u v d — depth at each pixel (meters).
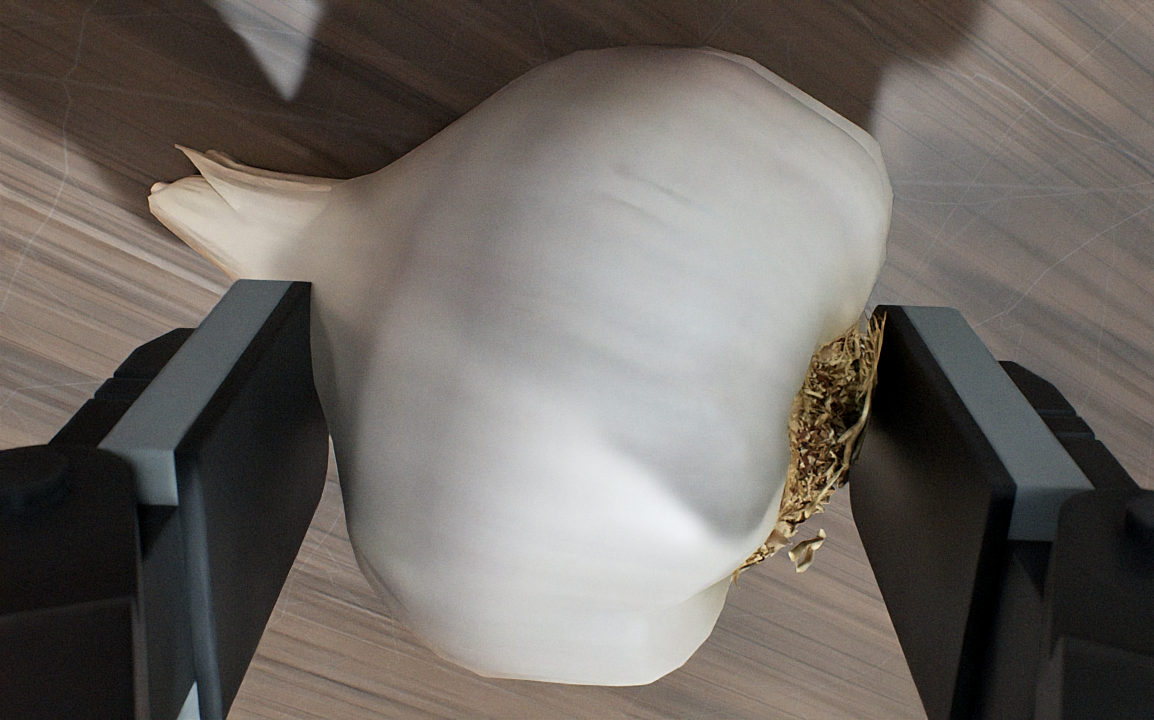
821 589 0.174
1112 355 0.156
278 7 0.120
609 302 0.086
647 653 0.097
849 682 0.186
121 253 0.132
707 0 0.124
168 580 0.079
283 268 0.114
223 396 0.087
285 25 0.121
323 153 0.129
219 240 0.120
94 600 0.062
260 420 0.094
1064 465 0.081
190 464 0.079
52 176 0.126
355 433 0.097
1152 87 0.136
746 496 0.088
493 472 0.087
